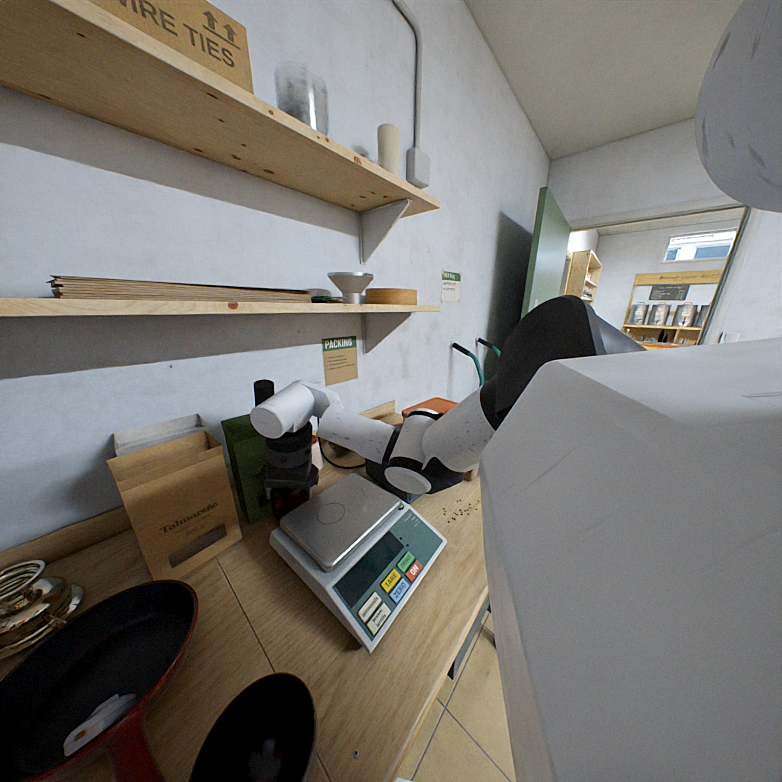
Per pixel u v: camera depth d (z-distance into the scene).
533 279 1.581
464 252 1.454
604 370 0.112
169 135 0.487
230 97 0.395
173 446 0.501
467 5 1.072
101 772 0.284
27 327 0.440
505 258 1.902
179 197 0.547
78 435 0.508
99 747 0.275
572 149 2.032
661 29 1.151
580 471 0.076
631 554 0.053
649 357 0.121
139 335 0.544
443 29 1.004
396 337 1.163
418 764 0.818
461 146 1.238
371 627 0.382
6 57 0.335
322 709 0.330
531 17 1.112
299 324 0.805
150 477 0.418
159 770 0.262
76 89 0.384
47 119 0.415
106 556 0.523
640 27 1.144
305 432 0.505
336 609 0.399
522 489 0.092
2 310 0.275
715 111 0.067
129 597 0.414
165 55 0.337
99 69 0.350
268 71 0.618
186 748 0.300
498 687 0.987
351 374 1.005
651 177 1.847
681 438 0.060
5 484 0.455
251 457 0.574
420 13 0.909
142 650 0.380
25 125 0.402
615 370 0.110
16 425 0.451
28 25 0.296
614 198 1.991
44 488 0.489
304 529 0.488
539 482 0.087
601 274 5.282
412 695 0.343
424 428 0.431
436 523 0.615
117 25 0.305
